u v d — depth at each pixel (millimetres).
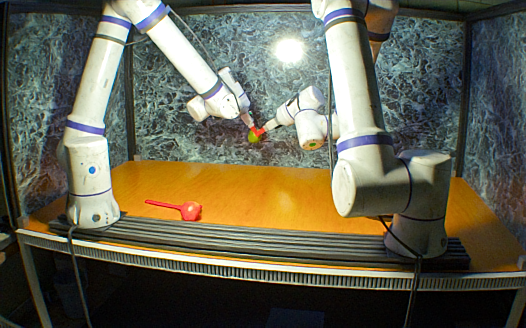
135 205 1663
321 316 1824
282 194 1834
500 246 1277
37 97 1507
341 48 1173
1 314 1913
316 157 2245
